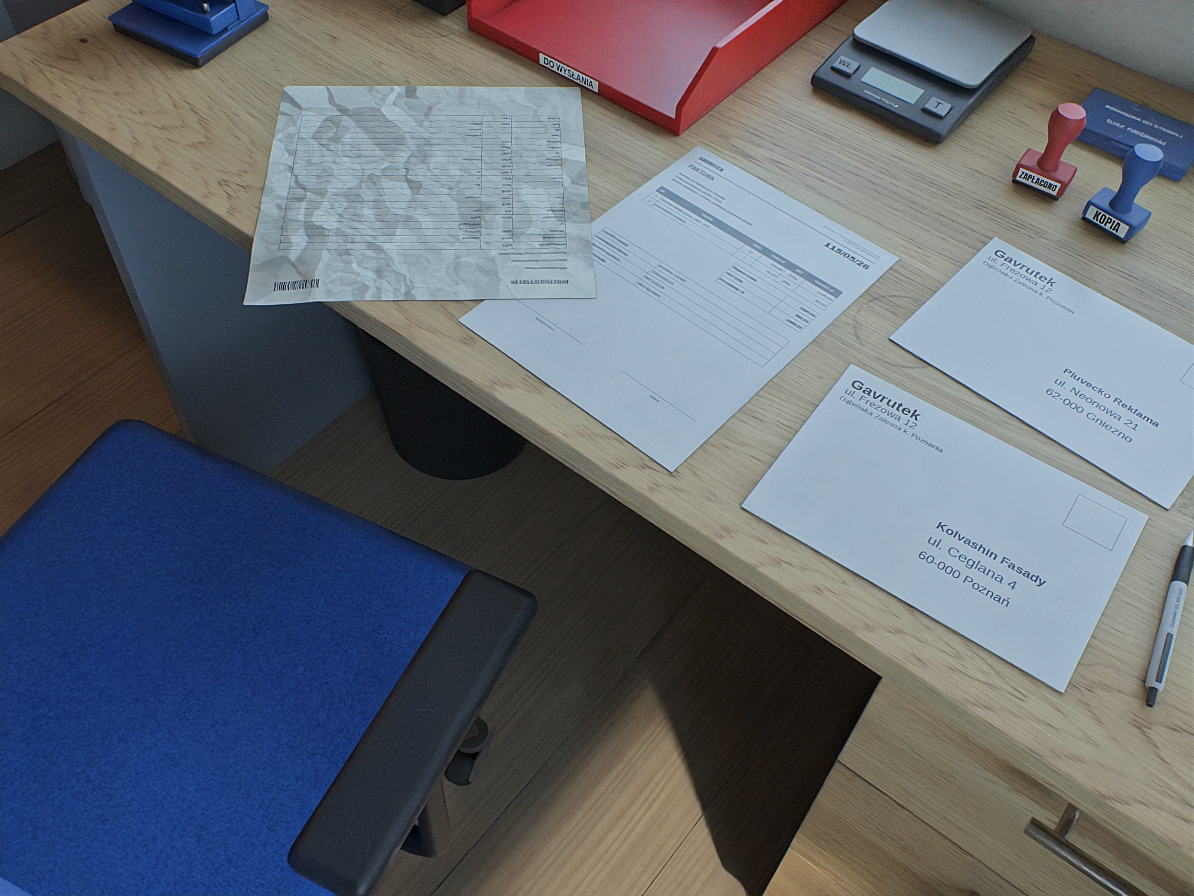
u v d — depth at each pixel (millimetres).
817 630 724
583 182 955
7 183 2045
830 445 790
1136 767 654
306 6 1103
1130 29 1077
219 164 951
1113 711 676
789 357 841
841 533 745
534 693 1474
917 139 1013
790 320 865
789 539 742
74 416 1724
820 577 725
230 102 1004
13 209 2003
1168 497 774
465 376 818
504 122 1001
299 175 946
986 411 818
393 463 1694
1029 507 764
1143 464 791
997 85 1053
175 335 1366
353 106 1007
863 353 848
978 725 675
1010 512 761
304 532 1053
